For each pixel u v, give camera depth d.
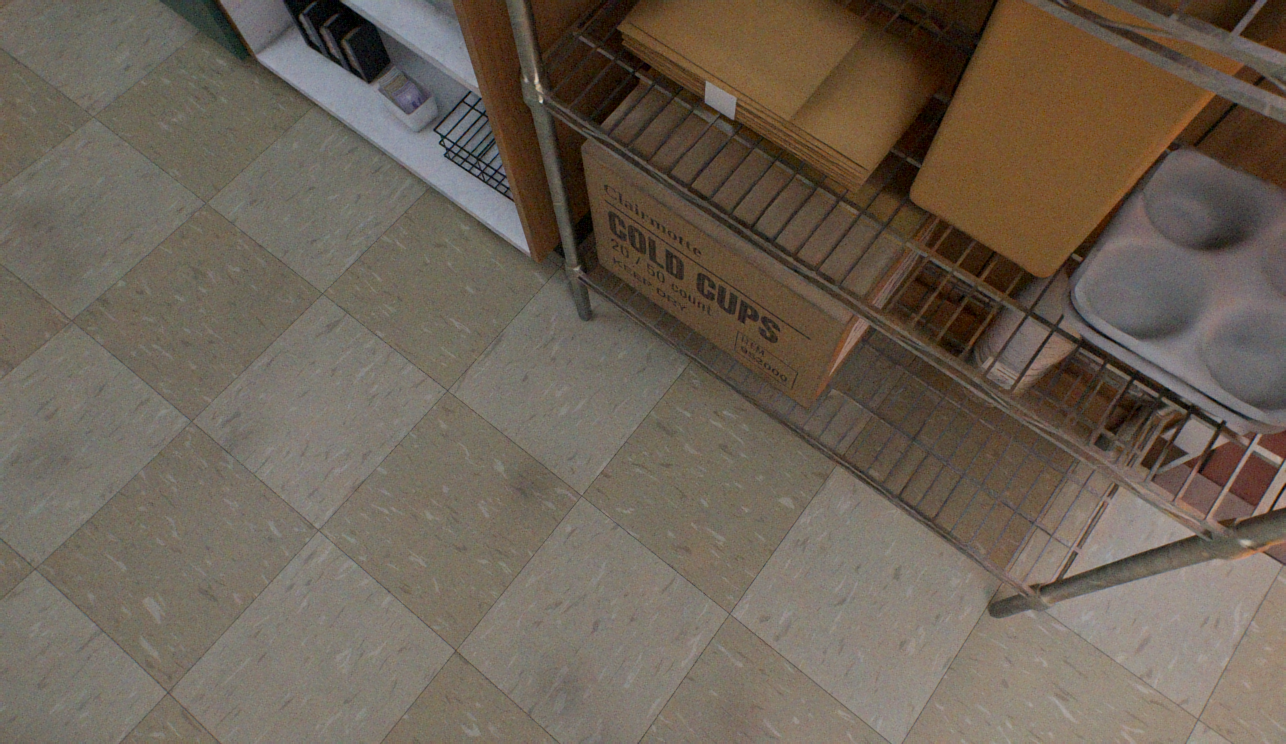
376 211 1.637
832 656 1.336
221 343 1.547
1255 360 0.807
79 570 1.412
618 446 1.462
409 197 1.647
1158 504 0.810
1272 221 0.806
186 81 1.751
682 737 1.300
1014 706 1.306
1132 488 0.815
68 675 1.356
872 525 1.405
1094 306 0.831
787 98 0.906
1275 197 0.814
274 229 1.628
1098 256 0.802
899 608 1.359
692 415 1.479
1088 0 0.613
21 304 1.582
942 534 1.222
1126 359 0.790
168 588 1.397
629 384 1.502
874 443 1.454
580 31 0.992
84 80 1.753
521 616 1.367
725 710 1.312
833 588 1.371
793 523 1.409
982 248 1.280
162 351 1.544
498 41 1.031
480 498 1.436
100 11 1.812
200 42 1.784
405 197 1.647
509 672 1.338
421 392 1.506
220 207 1.647
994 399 0.849
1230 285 0.785
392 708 1.325
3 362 1.543
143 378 1.527
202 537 1.425
